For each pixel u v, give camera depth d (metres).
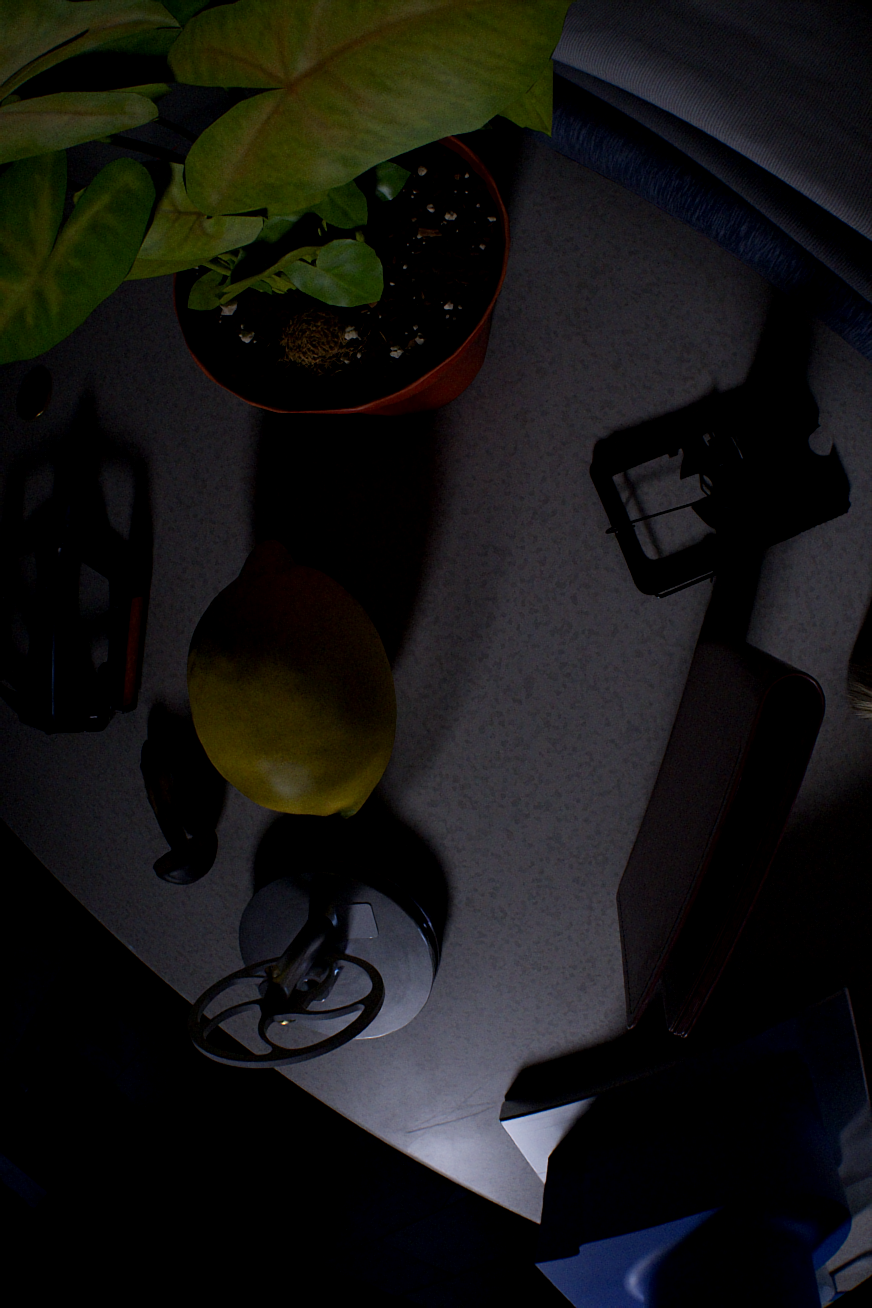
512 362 0.255
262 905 0.292
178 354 0.286
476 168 0.165
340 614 0.232
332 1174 1.438
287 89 0.083
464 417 0.262
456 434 0.264
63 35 0.064
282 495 0.283
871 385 0.221
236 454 0.285
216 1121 1.495
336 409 0.180
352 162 0.094
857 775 0.242
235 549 0.290
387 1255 1.461
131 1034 1.509
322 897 0.284
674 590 0.246
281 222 0.138
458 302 0.174
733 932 0.169
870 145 0.138
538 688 0.269
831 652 0.240
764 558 0.242
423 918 0.287
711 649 0.229
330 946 0.287
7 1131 1.444
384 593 0.278
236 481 0.286
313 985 0.273
